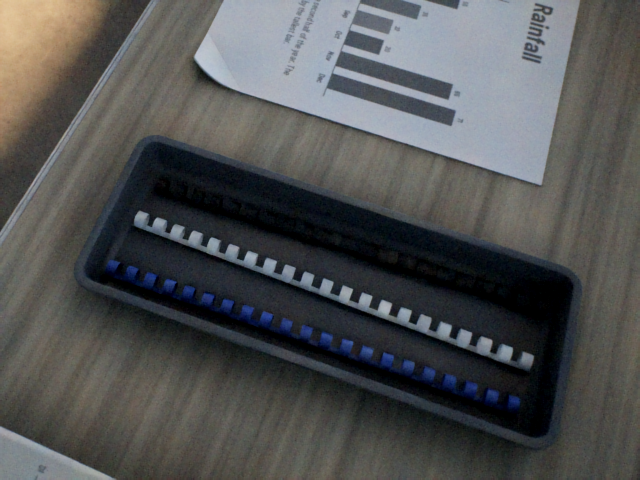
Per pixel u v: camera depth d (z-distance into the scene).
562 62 0.686
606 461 0.525
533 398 0.540
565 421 0.537
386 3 0.712
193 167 0.609
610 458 0.526
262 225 0.596
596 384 0.550
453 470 0.519
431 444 0.527
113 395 0.536
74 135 0.636
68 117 1.732
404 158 0.635
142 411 0.532
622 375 0.554
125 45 0.685
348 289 0.562
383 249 0.579
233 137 0.640
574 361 0.558
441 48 0.689
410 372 0.535
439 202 0.617
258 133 0.642
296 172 0.626
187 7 0.705
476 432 0.532
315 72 0.672
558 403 0.513
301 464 0.518
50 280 0.575
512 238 0.604
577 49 0.696
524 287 0.580
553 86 0.673
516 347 0.559
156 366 0.547
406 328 0.563
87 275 0.556
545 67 0.683
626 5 0.723
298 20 0.699
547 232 0.607
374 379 0.545
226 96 0.659
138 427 0.526
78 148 0.630
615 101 0.670
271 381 0.544
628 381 0.552
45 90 1.764
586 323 0.572
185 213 0.602
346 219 0.594
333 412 0.535
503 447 0.528
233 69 0.671
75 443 0.520
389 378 0.545
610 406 0.543
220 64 0.672
